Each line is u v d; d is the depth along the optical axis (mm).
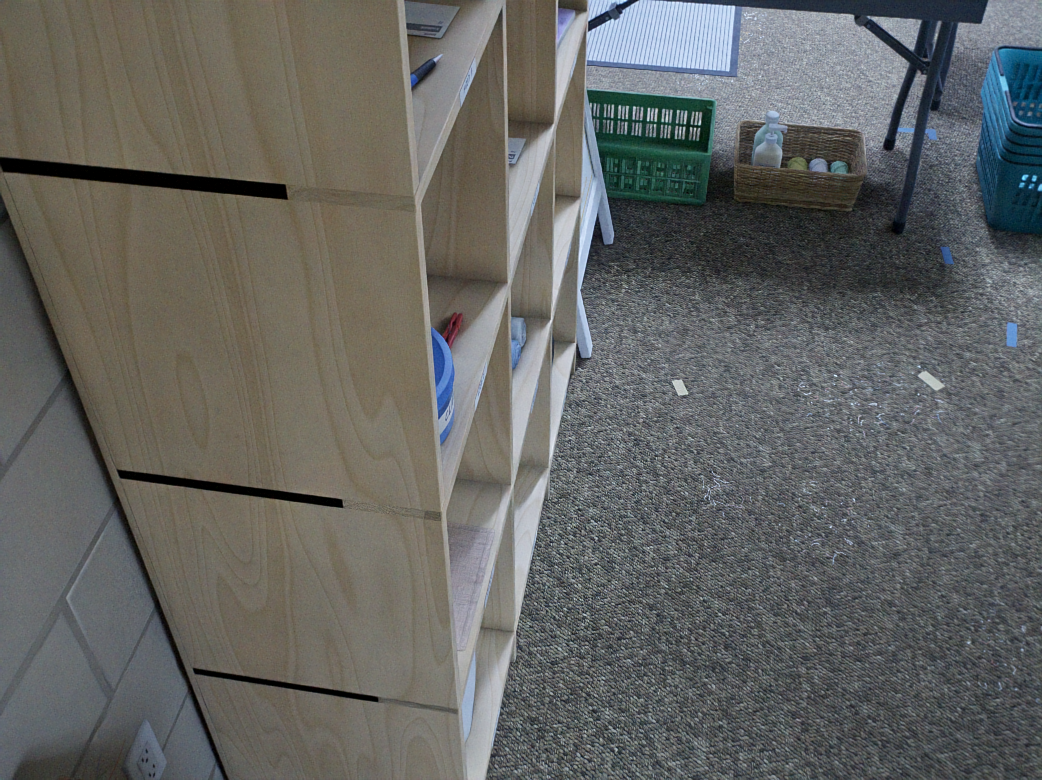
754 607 2188
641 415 2564
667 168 3084
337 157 908
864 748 1975
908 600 2198
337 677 1476
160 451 1211
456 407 1311
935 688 2059
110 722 1370
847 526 2330
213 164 935
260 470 1204
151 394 1149
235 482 1226
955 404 2584
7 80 912
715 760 1960
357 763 1635
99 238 1014
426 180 953
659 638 2138
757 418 2555
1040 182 2918
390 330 1030
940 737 1989
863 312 2819
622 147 3056
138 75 887
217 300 1042
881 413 2565
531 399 1890
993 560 2266
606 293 2877
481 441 1697
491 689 1949
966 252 2993
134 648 1416
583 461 2463
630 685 2066
